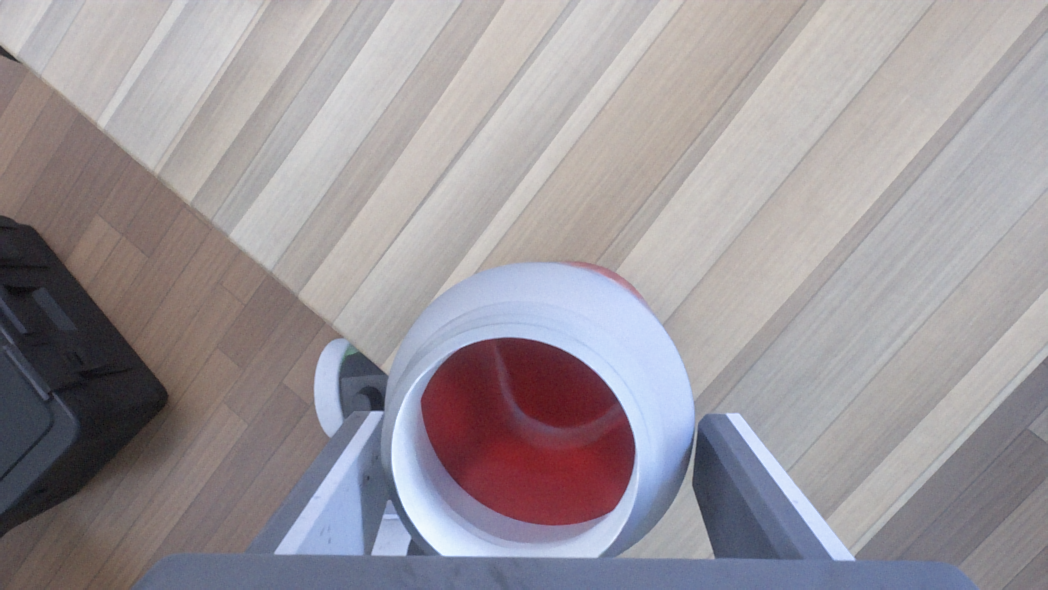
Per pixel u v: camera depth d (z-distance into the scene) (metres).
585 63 0.254
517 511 0.158
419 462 0.126
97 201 1.317
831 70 0.239
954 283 0.235
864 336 0.242
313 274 0.278
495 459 0.158
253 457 1.288
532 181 0.260
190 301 1.293
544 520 0.157
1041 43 0.227
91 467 1.279
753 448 0.113
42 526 1.383
